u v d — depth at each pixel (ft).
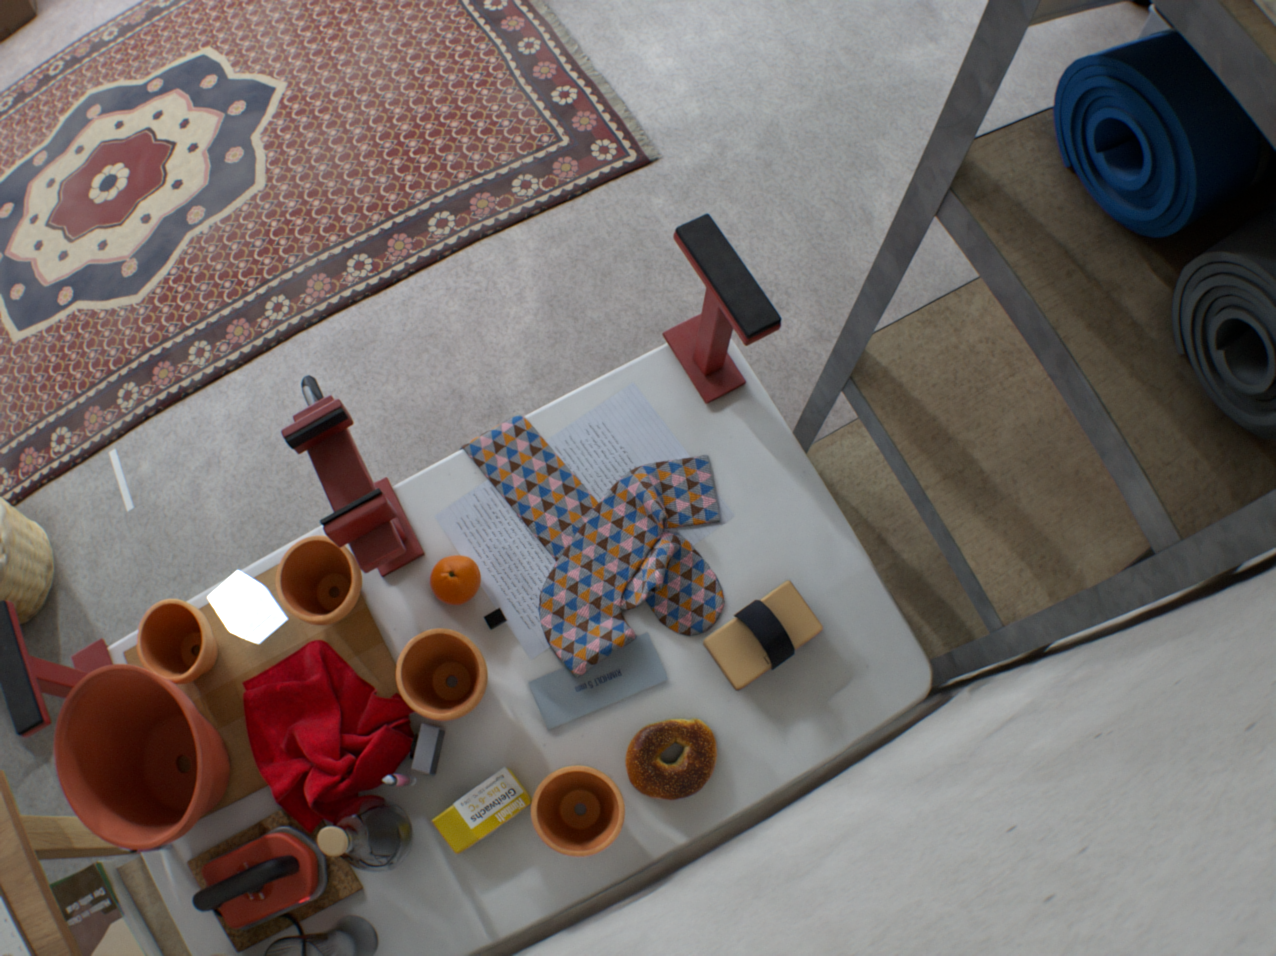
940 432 3.449
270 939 3.282
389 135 7.297
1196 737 1.192
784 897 1.994
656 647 3.667
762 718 3.588
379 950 3.291
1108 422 2.147
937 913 1.262
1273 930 0.553
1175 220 2.057
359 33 7.666
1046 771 1.648
